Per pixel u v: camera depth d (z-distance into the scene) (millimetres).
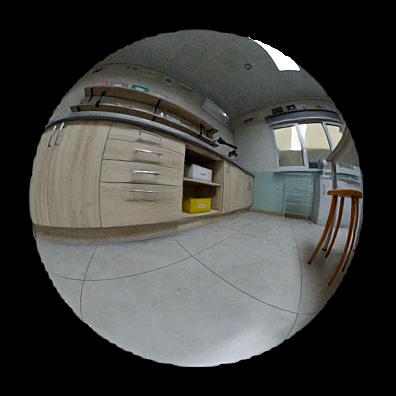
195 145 818
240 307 166
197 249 570
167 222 747
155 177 598
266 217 1425
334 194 141
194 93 1323
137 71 489
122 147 427
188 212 936
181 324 118
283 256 381
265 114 1443
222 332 87
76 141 208
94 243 367
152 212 601
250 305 164
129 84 551
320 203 662
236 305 178
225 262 433
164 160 626
